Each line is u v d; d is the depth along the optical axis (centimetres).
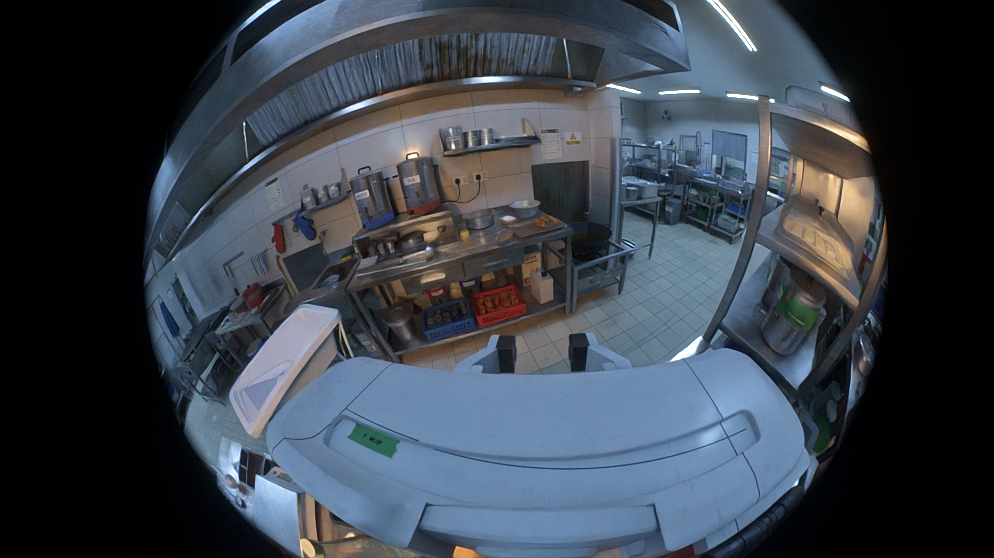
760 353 38.2
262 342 126.5
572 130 187.9
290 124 85.6
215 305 101.2
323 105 92.3
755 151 268.7
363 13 27.7
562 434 5.1
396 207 169.8
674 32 56.4
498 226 173.7
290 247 141.7
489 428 5.5
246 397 36.5
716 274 210.5
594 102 168.6
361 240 149.3
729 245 265.3
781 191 340.4
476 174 177.5
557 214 224.8
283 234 133.8
